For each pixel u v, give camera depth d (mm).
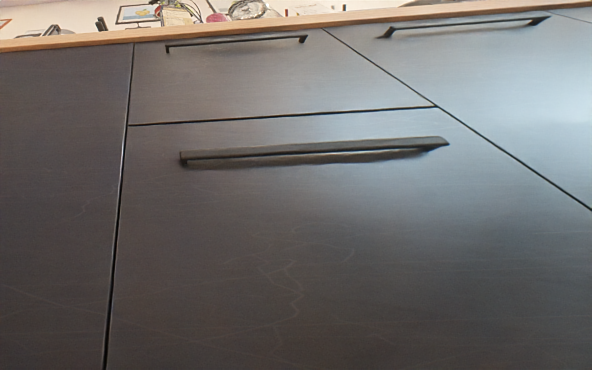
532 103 304
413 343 154
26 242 222
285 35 460
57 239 221
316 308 170
